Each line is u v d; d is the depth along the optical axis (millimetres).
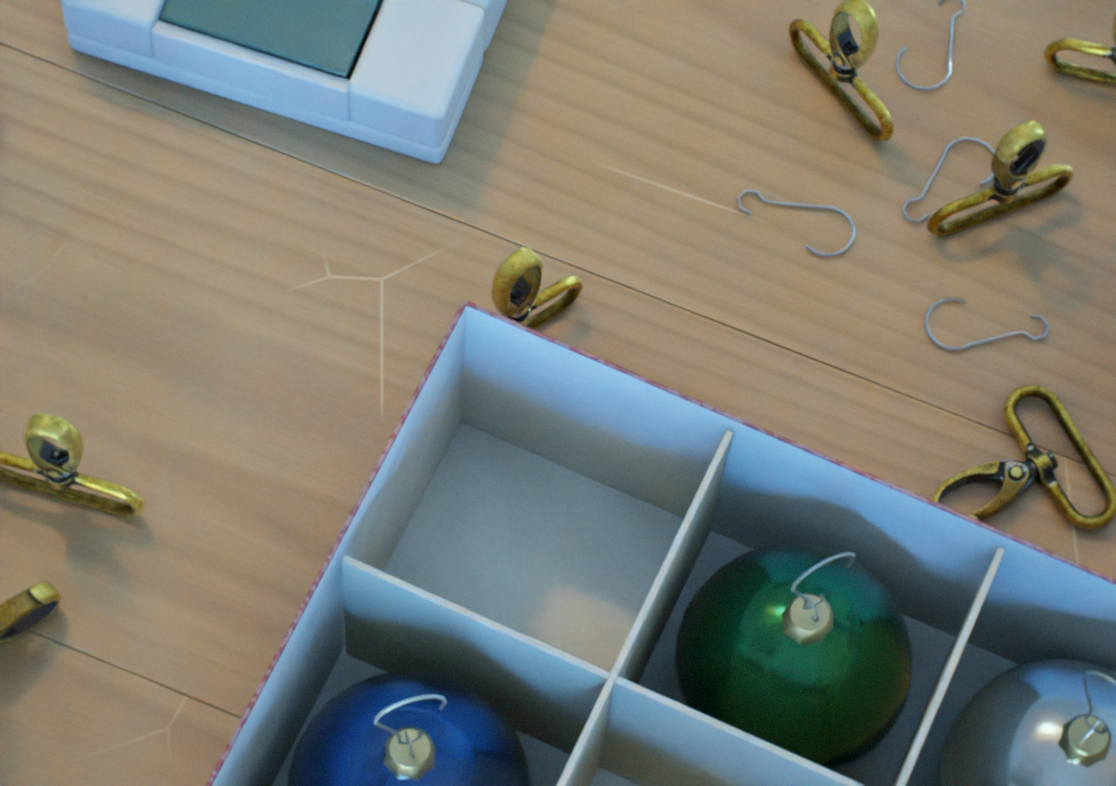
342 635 876
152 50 951
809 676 823
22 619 885
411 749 793
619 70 976
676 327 938
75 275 936
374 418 921
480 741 814
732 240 952
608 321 938
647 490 902
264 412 920
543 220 952
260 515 906
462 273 943
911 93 977
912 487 920
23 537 899
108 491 888
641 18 984
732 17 986
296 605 895
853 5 928
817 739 829
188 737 876
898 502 836
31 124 957
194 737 876
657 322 939
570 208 954
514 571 899
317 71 936
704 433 852
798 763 801
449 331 843
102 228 943
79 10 943
